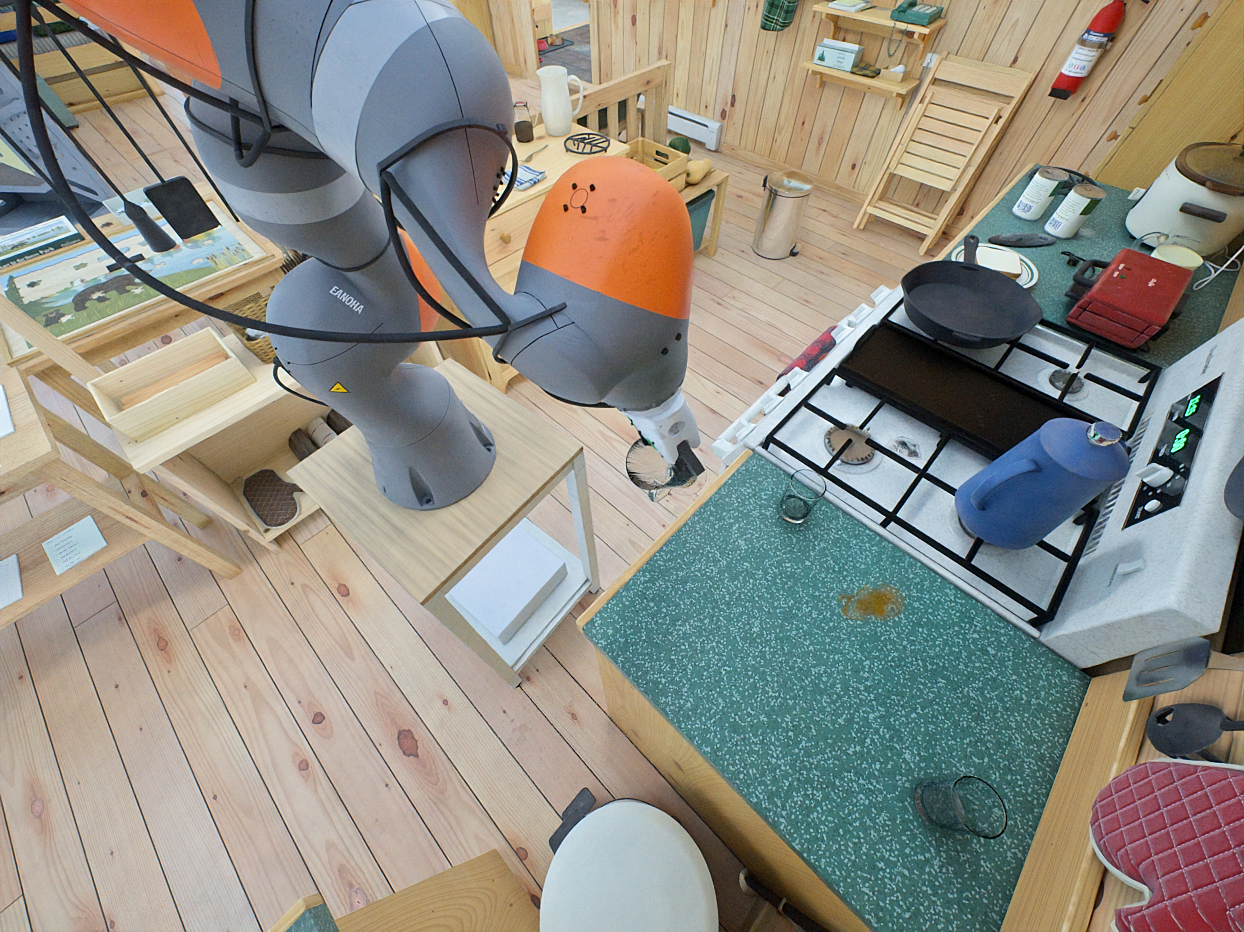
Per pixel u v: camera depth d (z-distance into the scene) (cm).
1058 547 81.8
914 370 100.3
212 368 134.9
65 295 151.4
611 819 85.9
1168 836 42.2
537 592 144.0
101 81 420.6
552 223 32.1
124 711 148.7
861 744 64.3
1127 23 203.7
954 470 90.9
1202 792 42.3
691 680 69.0
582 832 85.2
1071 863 51.6
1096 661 67.2
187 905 122.9
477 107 30.9
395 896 72.3
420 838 130.3
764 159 345.8
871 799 60.8
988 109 240.1
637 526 184.3
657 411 48.2
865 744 64.2
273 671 155.0
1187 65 131.9
